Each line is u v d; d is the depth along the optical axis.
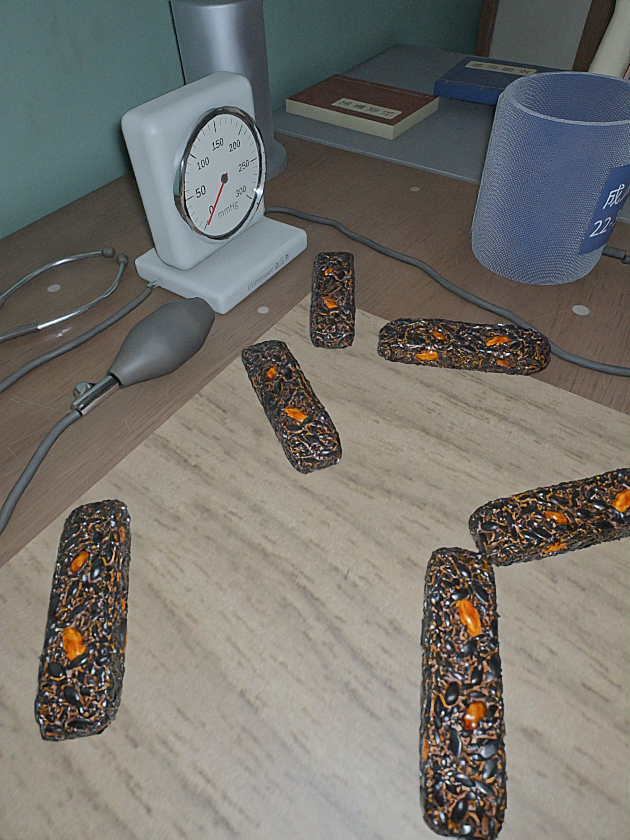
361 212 0.577
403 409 0.389
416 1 1.030
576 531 0.296
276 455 0.365
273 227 0.520
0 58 0.499
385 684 0.269
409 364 0.419
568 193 0.418
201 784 0.244
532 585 0.300
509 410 0.385
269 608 0.296
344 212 0.579
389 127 0.734
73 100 0.570
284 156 0.646
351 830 0.231
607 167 0.403
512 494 0.316
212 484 0.351
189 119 0.399
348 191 0.609
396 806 0.236
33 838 0.233
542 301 0.468
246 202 0.485
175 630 0.290
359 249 0.530
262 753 0.251
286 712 0.262
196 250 0.463
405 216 0.569
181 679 0.273
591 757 0.246
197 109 0.403
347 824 0.233
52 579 0.311
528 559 0.304
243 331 0.454
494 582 0.281
